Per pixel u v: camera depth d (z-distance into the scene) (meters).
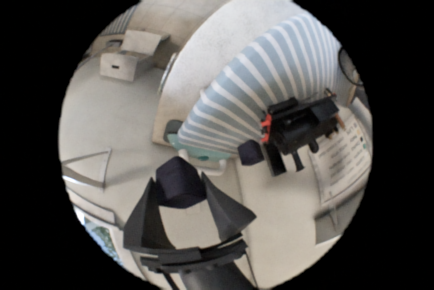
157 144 0.366
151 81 0.504
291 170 0.341
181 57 0.117
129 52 0.306
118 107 0.266
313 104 0.073
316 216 0.119
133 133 0.299
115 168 0.183
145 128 0.354
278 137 0.117
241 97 0.104
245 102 0.112
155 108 0.442
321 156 0.214
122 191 0.167
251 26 0.063
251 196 0.479
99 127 0.161
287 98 0.105
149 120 0.386
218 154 0.355
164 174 0.087
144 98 0.410
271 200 0.370
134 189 0.207
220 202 0.066
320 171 0.201
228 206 0.062
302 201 0.229
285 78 0.076
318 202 0.151
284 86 0.087
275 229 0.260
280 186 0.362
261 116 0.139
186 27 0.333
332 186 0.115
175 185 0.074
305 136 0.085
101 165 0.133
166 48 0.482
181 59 0.121
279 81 0.081
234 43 0.102
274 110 0.104
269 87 0.091
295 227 0.179
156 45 0.316
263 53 0.053
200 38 0.089
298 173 0.304
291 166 0.347
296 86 0.083
